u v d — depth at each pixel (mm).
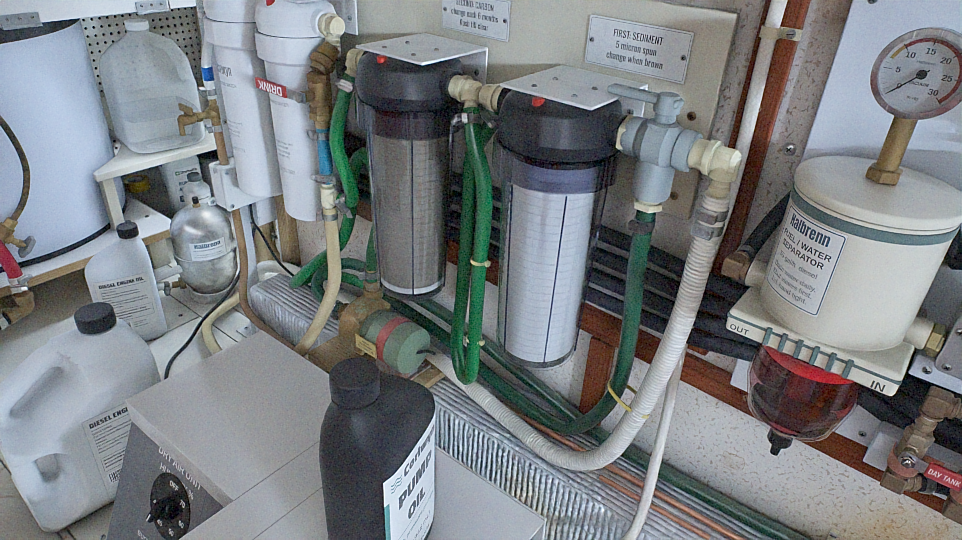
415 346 889
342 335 921
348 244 1089
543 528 629
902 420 595
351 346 924
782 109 584
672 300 733
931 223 435
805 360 509
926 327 494
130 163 1332
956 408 515
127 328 894
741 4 572
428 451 531
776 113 581
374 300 930
